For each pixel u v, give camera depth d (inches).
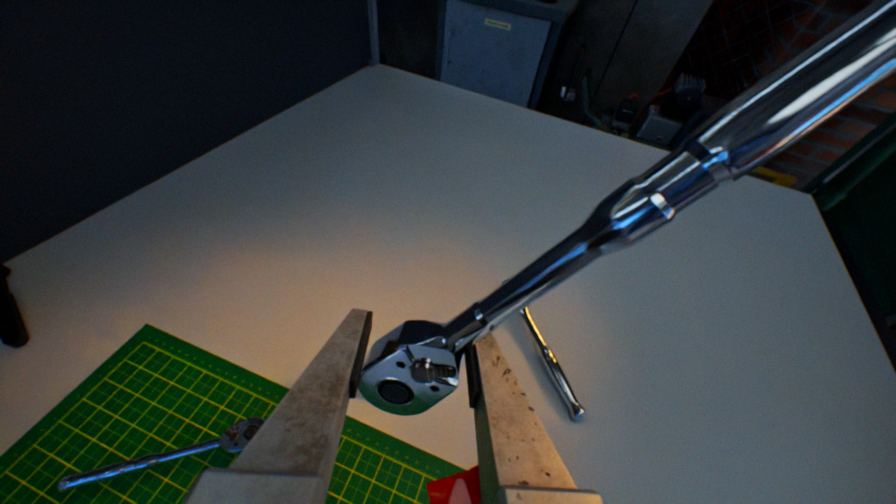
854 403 18.36
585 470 15.06
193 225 22.37
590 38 70.80
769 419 17.35
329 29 34.28
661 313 21.15
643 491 14.73
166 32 21.92
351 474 14.09
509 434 3.54
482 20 57.05
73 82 18.90
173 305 18.46
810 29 56.52
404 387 4.79
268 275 20.32
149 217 22.47
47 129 18.70
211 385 15.87
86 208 21.72
